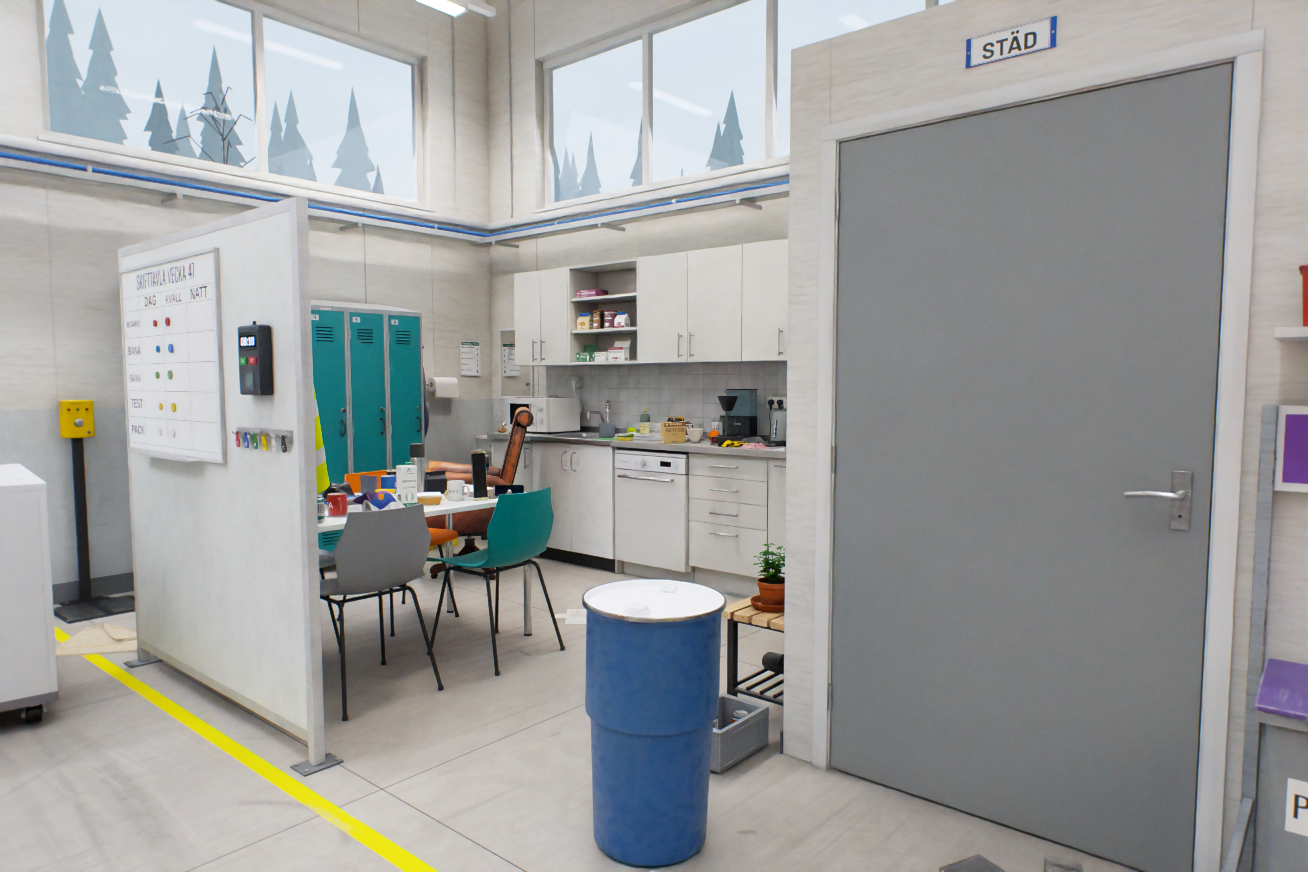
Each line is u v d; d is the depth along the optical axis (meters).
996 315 2.356
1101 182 2.165
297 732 2.861
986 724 2.441
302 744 2.984
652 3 5.866
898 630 2.603
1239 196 1.966
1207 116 2.010
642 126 6.106
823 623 2.757
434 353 6.786
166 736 3.053
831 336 2.680
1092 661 2.246
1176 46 2.042
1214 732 2.061
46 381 4.779
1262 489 1.948
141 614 3.789
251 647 3.058
